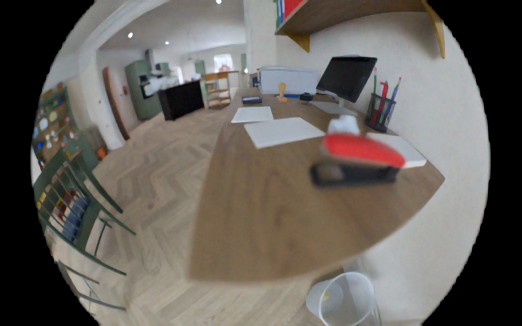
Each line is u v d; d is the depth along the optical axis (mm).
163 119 3172
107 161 1559
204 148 1655
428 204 158
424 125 172
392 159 105
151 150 1724
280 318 347
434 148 146
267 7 1059
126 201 907
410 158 148
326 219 108
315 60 693
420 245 145
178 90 2614
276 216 116
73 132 808
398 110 261
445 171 108
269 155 194
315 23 406
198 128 2248
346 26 324
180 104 2803
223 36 4206
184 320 277
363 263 397
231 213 120
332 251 83
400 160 106
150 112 3426
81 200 304
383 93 216
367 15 176
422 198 95
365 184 130
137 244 601
